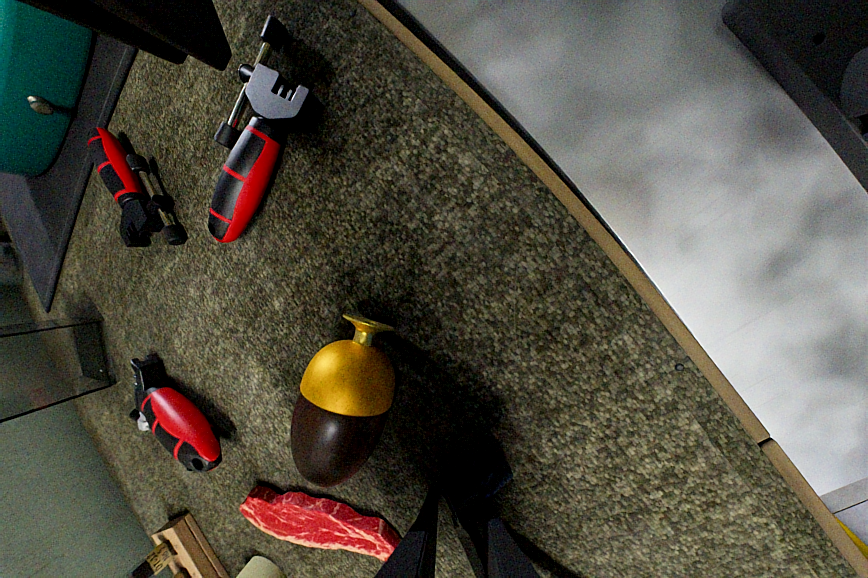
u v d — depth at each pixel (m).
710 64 0.111
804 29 0.092
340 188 0.120
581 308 0.095
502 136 0.101
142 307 0.185
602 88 0.127
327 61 0.115
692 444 0.088
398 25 0.107
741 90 0.109
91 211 0.197
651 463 0.093
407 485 0.128
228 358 0.158
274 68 0.124
